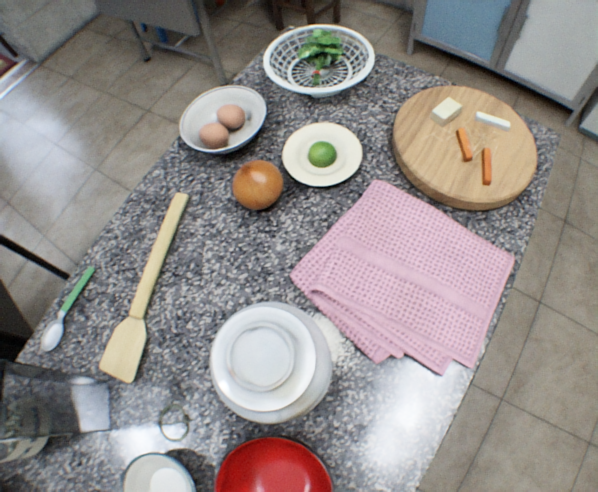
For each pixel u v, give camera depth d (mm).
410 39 1753
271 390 360
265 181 513
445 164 551
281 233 548
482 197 529
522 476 1109
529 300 1345
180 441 440
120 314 503
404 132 573
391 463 431
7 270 1406
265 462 418
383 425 449
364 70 605
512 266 526
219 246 541
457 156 556
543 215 1479
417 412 454
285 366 378
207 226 553
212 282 521
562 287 1361
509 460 1133
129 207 569
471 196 530
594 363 1246
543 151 605
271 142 610
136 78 1827
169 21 1336
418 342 473
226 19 2000
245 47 1882
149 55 1901
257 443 404
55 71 1912
